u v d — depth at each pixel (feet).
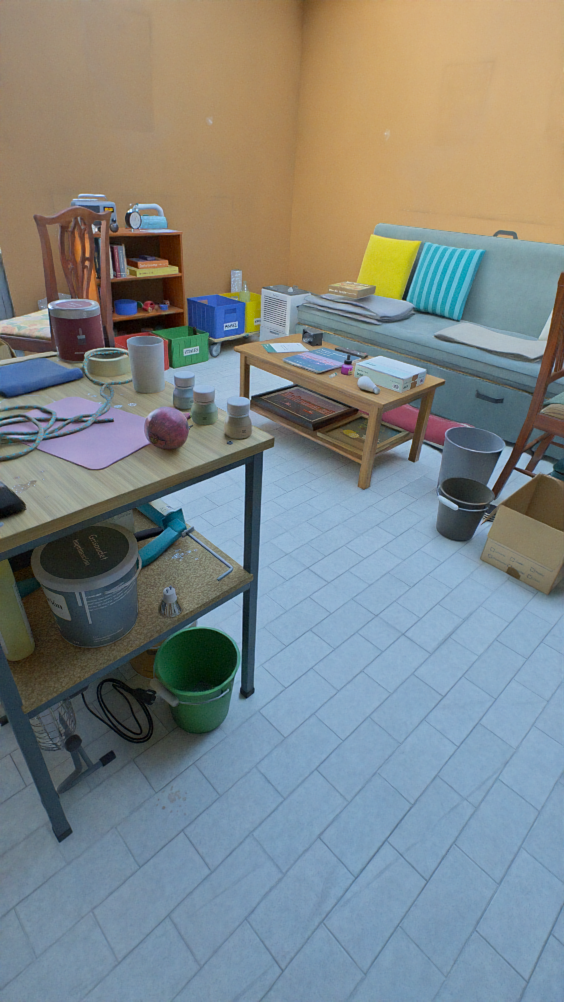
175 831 3.368
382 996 2.739
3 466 2.487
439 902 3.112
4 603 2.539
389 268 11.023
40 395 3.264
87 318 3.689
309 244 13.832
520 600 5.447
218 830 3.387
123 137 10.151
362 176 12.014
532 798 3.676
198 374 10.954
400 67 10.550
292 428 7.875
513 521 5.489
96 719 4.018
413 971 2.833
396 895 3.131
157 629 3.015
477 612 5.259
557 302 5.667
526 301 9.674
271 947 2.888
